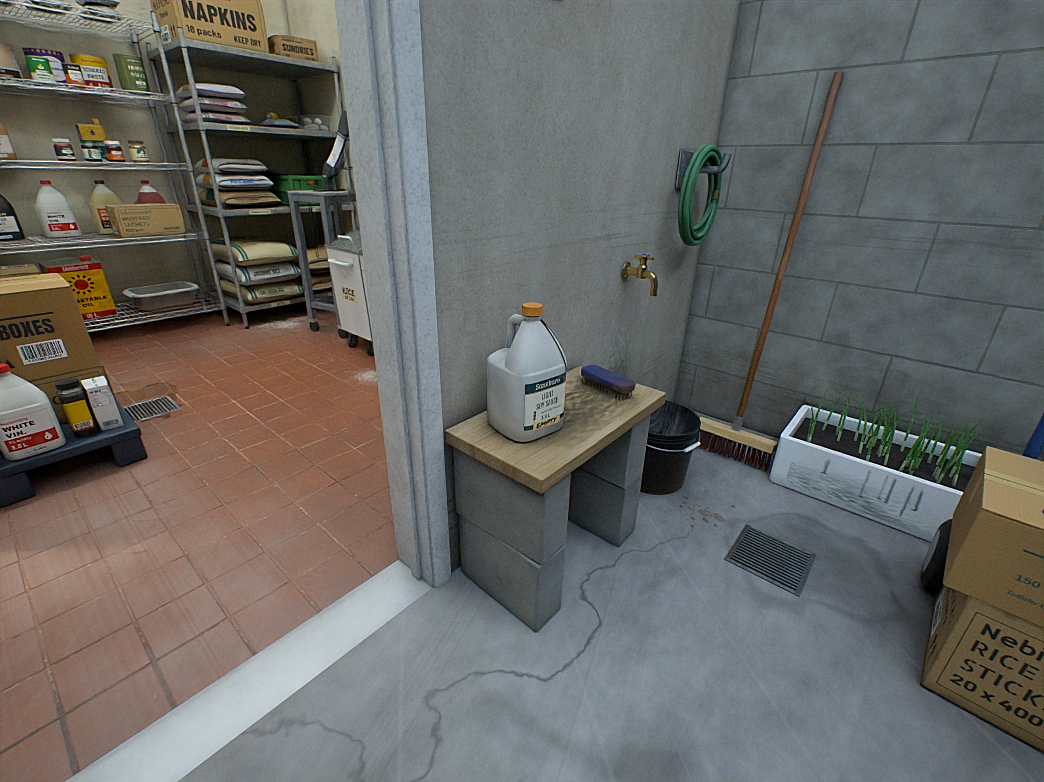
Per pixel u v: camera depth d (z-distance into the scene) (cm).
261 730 94.6
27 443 154.4
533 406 104.2
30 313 161.5
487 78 95.0
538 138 110.6
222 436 196.4
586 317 148.4
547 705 100.1
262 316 351.0
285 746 92.1
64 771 87.7
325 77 335.8
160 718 96.2
